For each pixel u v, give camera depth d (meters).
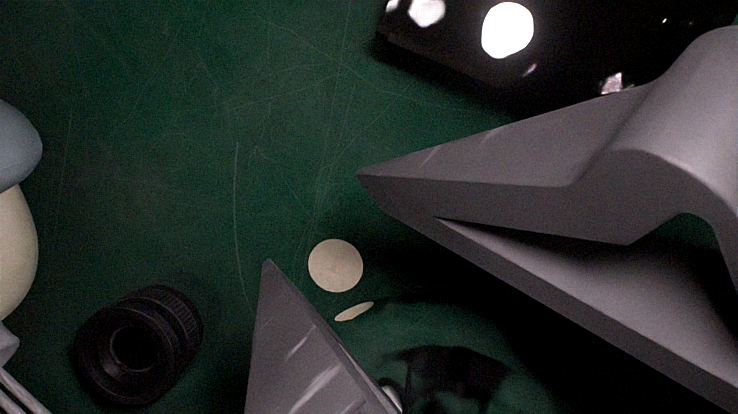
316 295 0.283
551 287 0.108
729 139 0.066
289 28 0.262
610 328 0.105
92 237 0.292
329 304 0.283
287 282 0.118
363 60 0.260
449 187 0.106
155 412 0.305
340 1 0.257
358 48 0.260
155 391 0.244
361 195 0.271
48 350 0.306
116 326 0.245
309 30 0.261
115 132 0.280
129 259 0.291
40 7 0.274
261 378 0.094
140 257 0.290
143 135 0.279
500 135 0.104
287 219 0.278
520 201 0.093
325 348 0.090
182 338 0.249
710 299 0.099
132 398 0.245
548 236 0.112
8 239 0.248
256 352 0.101
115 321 0.243
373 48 0.259
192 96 0.273
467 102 0.258
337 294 0.281
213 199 0.280
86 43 0.274
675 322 0.099
